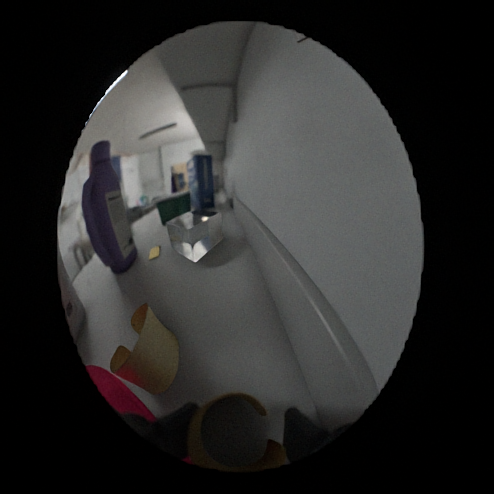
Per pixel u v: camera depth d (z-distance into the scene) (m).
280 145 0.106
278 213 0.138
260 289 0.152
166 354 0.065
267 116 0.117
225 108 0.407
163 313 0.113
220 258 0.213
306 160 0.073
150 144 2.210
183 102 0.291
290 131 0.082
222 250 0.236
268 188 0.159
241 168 0.335
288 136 0.088
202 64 0.127
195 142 3.012
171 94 0.836
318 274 0.076
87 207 0.062
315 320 0.059
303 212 0.090
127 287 0.133
